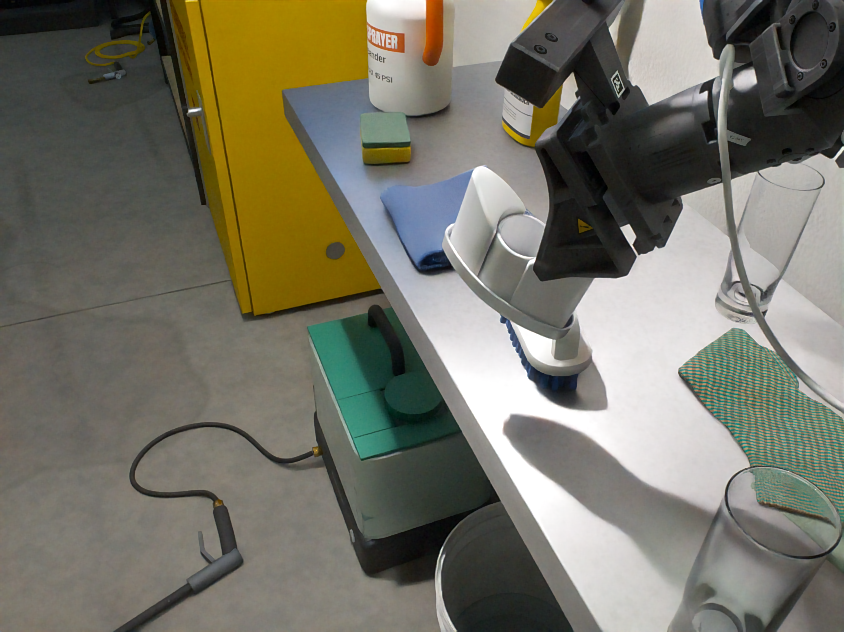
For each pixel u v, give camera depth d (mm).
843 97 305
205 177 2307
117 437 1779
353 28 1698
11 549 1539
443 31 1038
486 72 1243
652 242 443
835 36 295
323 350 1486
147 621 1422
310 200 1932
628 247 458
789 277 791
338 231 2023
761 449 605
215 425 1802
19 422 1812
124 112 3201
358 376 1429
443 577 1160
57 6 3942
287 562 1525
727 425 627
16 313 2135
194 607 1446
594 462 598
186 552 1540
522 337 664
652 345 710
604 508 564
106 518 1601
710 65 831
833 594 511
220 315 2141
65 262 2334
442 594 1168
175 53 2275
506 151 1020
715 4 388
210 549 1546
